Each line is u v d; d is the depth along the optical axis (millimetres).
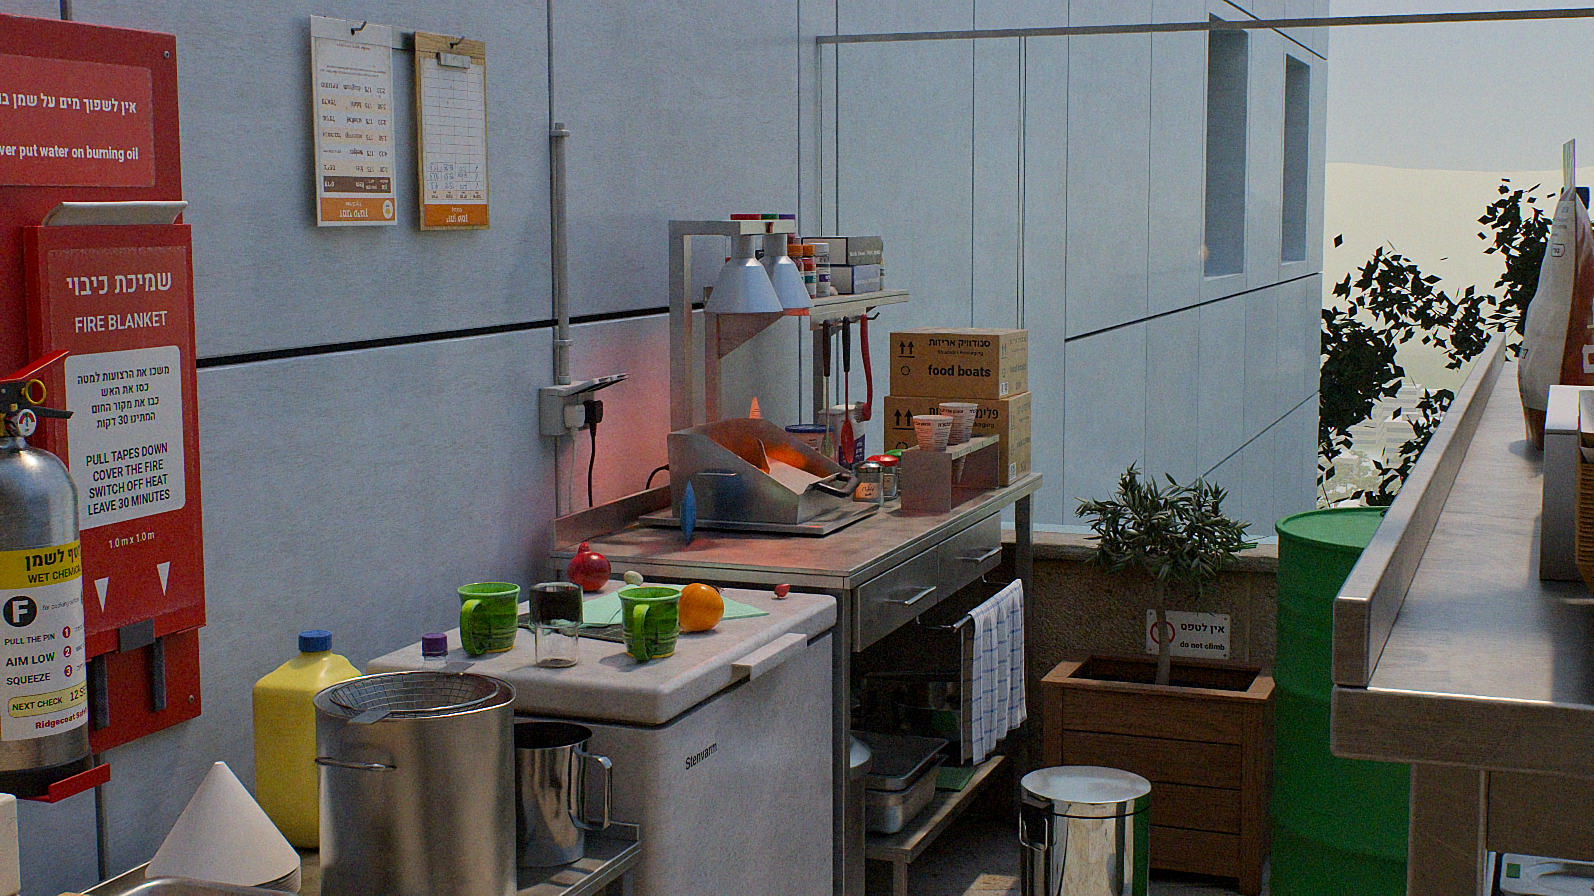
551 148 3834
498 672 2962
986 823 4973
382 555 3326
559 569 3763
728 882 3122
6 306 2478
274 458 3036
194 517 2796
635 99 4158
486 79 3586
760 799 3236
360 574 3267
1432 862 678
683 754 2942
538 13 3756
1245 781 4418
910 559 3899
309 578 3133
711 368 4371
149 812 2795
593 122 3983
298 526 3101
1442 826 676
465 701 2694
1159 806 4500
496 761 2522
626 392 4169
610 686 2890
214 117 2872
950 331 4692
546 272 3823
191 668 2841
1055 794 3796
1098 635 4888
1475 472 1198
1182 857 4494
